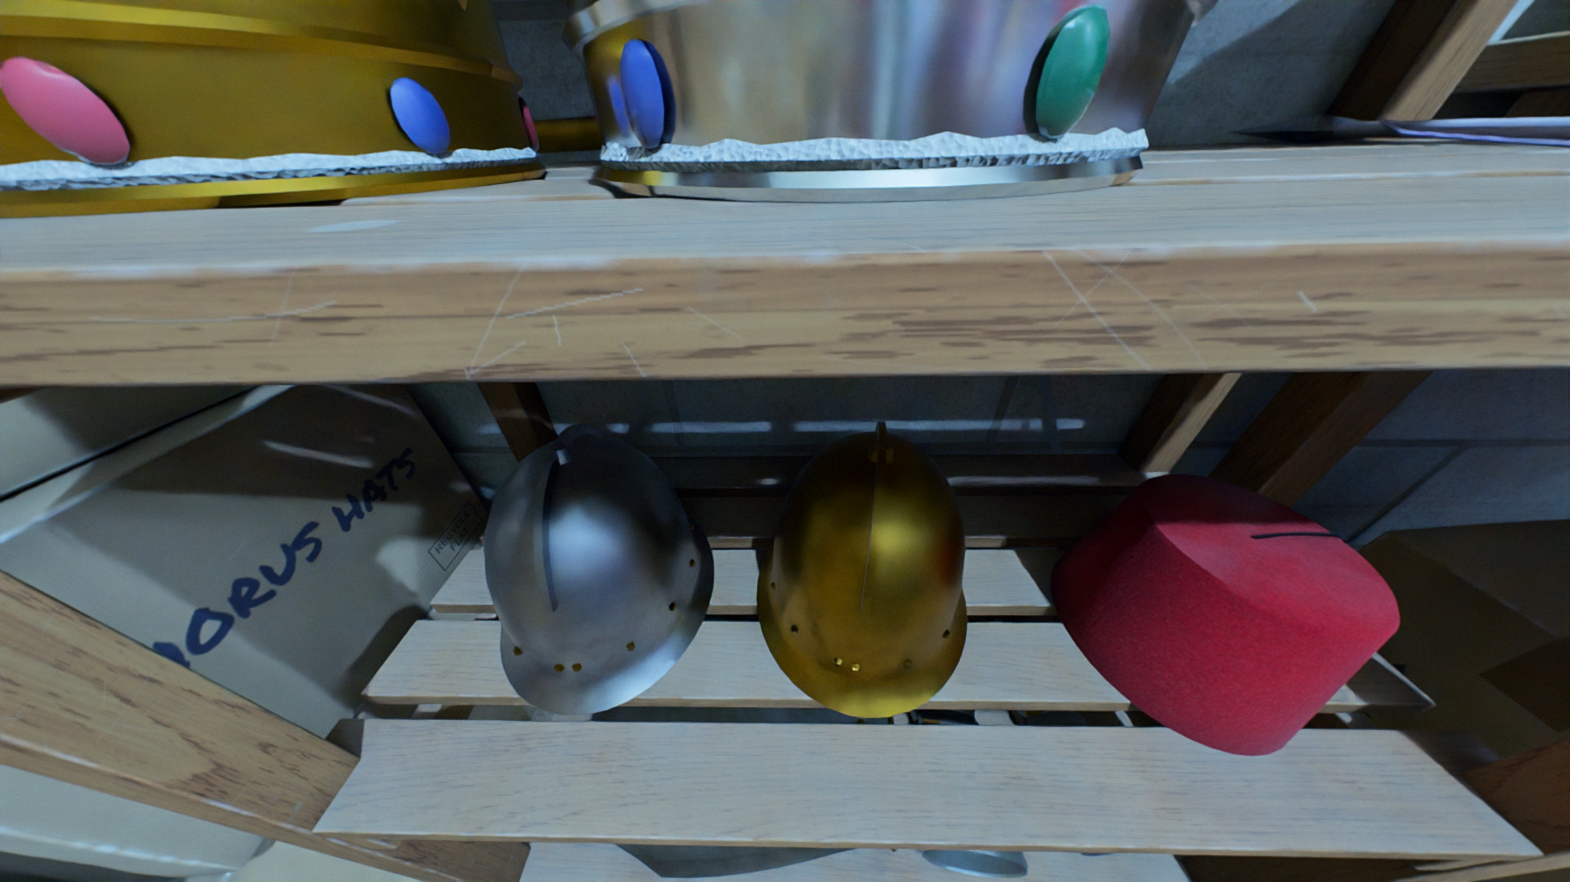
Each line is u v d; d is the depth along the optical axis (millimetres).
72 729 187
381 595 463
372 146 127
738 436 589
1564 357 59
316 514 400
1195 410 495
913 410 557
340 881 421
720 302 56
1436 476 612
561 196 124
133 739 204
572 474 317
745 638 382
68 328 60
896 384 534
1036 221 66
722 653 372
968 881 488
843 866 500
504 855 470
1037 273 53
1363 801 280
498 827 280
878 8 72
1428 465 600
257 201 115
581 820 282
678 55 86
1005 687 343
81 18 89
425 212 94
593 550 302
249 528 349
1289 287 54
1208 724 300
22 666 175
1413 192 83
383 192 131
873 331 58
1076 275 53
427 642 386
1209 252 52
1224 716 292
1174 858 499
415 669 367
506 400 503
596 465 330
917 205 84
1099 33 75
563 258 54
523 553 293
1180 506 327
